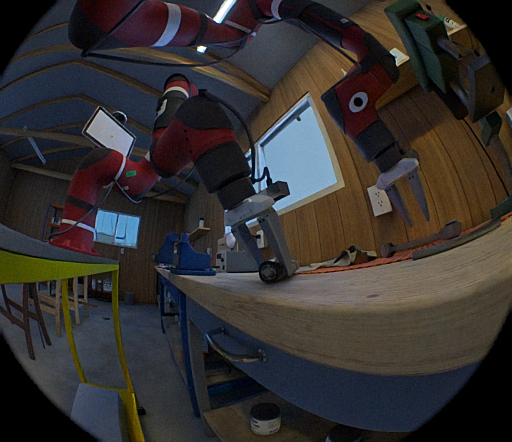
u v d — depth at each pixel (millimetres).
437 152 342
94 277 2436
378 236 541
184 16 170
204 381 393
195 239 2800
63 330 609
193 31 215
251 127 1686
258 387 707
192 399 420
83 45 80
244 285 202
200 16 196
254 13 259
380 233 536
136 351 949
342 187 738
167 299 2473
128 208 3418
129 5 69
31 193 1708
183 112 235
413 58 217
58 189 2335
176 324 1455
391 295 53
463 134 223
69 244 298
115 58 144
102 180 422
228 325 249
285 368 129
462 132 226
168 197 3661
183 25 186
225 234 1779
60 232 276
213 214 2185
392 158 236
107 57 132
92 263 250
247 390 673
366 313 51
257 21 274
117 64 1257
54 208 2116
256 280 282
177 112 242
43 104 992
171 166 304
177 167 313
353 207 664
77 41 65
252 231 1327
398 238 466
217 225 1996
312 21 194
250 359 152
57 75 857
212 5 765
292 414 289
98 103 1772
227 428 219
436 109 315
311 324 72
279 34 979
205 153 234
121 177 476
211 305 185
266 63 1262
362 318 51
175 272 431
